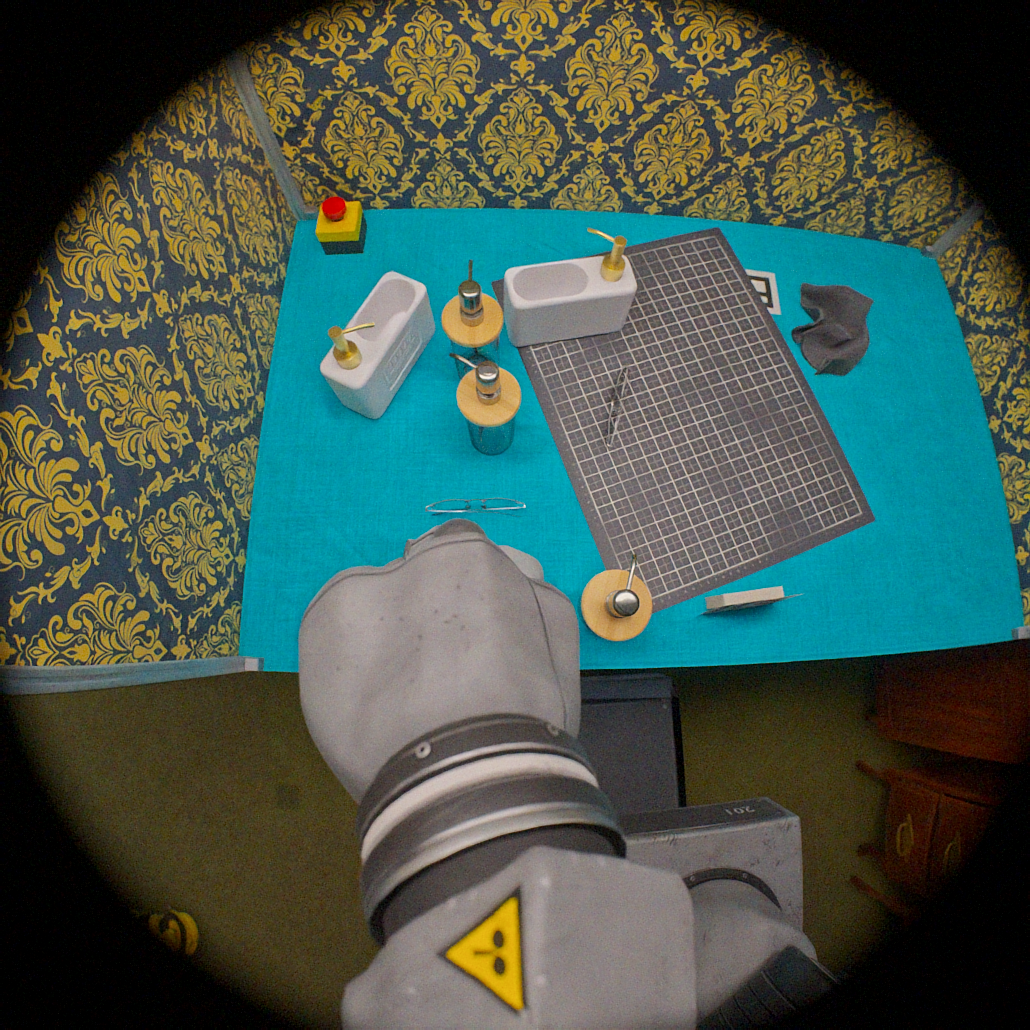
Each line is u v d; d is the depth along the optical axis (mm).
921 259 874
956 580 726
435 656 116
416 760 99
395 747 109
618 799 1120
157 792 1288
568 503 723
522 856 75
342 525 700
